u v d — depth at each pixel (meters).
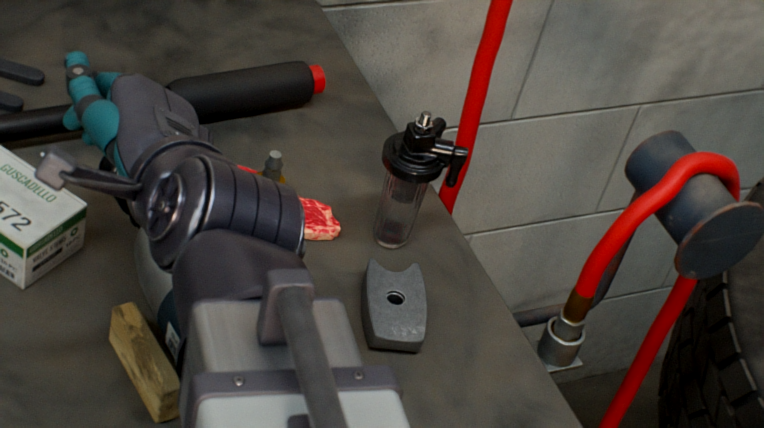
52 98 1.184
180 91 1.172
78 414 0.954
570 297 1.101
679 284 1.186
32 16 1.259
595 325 2.224
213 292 0.696
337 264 1.113
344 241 1.134
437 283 1.121
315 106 1.252
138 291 1.047
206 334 0.657
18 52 1.219
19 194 1.029
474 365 1.065
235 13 1.328
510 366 1.072
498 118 1.770
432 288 1.116
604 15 1.715
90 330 1.010
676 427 1.425
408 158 1.068
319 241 1.127
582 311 1.100
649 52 1.800
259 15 1.334
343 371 0.639
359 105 1.266
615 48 1.767
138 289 1.049
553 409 1.050
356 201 1.172
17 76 1.186
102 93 0.944
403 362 1.052
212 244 0.721
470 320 1.099
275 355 0.654
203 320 0.664
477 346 1.080
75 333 1.005
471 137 1.148
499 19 1.061
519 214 1.931
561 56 1.736
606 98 1.831
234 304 0.676
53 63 1.218
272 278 0.639
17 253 1.002
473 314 1.104
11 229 1.002
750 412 1.285
